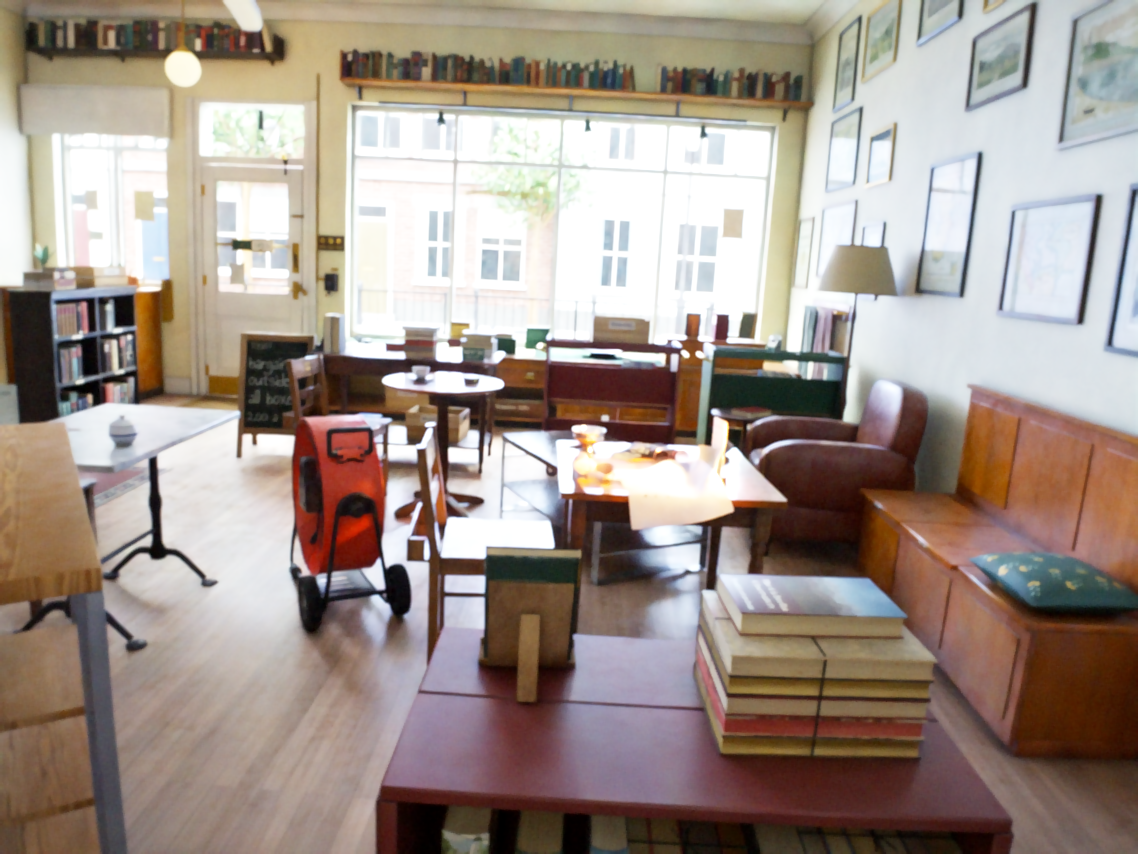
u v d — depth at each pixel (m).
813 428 4.546
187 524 4.074
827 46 6.429
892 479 3.873
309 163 7.157
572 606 1.236
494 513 4.553
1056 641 2.337
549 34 6.892
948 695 2.778
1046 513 2.996
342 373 5.276
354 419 3.262
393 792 0.981
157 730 2.320
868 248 4.531
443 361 5.178
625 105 6.991
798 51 6.865
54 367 5.113
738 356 5.173
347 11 6.858
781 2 6.168
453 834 1.012
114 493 4.482
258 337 5.434
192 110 7.090
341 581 3.488
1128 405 2.625
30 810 1.588
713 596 1.244
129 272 7.152
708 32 6.838
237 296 7.404
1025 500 3.148
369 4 6.759
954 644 2.795
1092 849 2.005
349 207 7.286
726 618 1.165
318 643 2.920
